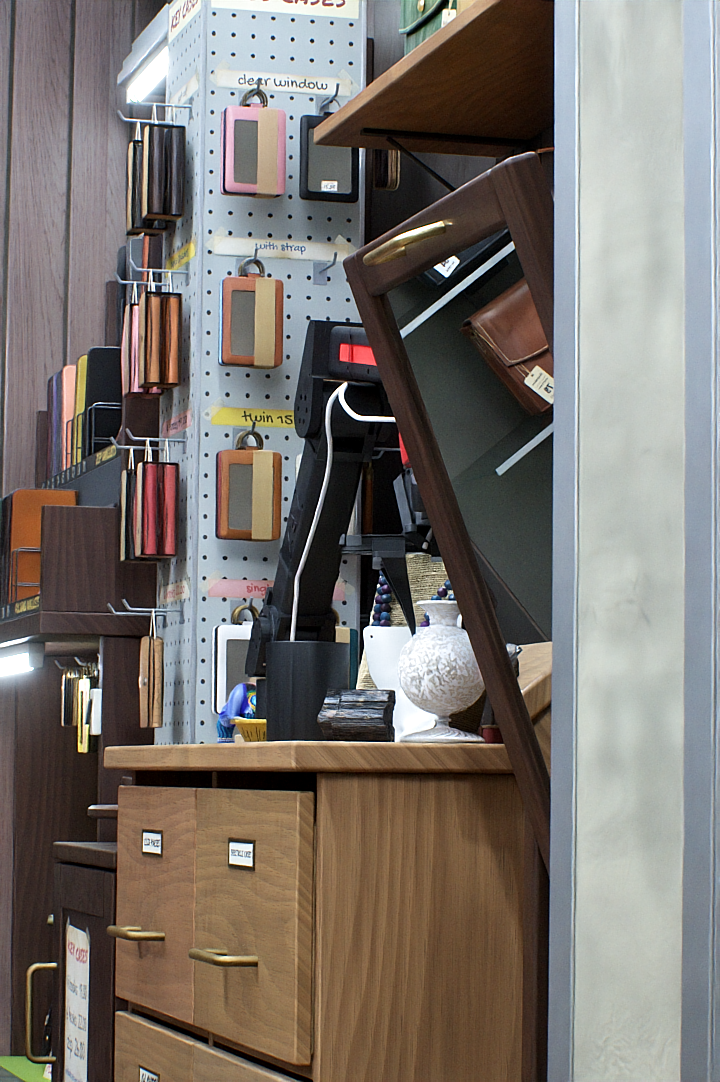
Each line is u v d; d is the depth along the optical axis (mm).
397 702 2790
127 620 3871
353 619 3615
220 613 3571
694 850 1262
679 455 1300
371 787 2526
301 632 3016
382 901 2522
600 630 1389
